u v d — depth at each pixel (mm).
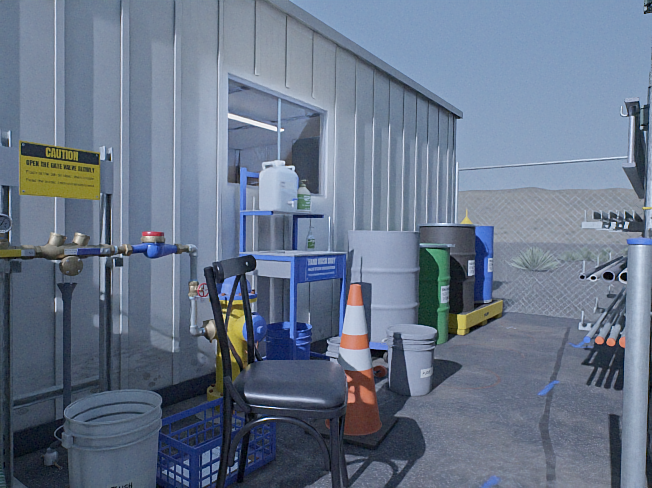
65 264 1719
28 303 1953
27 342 1954
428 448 2059
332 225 3749
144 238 2030
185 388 2601
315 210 3559
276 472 1834
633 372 1066
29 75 1933
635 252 1061
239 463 1736
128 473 1470
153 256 2041
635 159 2827
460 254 4522
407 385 2729
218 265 1299
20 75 1906
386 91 4417
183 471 1808
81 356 2139
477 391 2821
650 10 2194
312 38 3471
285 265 2681
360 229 4101
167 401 2508
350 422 2147
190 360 2641
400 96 4653
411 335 2693
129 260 2320
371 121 4205
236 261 1648
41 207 1984
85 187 1869
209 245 2730
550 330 4689
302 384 1392
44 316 2005
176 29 2492
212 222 2744
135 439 1479
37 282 1979
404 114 4710
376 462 1926
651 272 1059
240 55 2888
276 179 2824
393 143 4560
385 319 3391
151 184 2409
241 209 2869
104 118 2197
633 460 1067
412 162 4918
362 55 3911
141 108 2351
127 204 2291
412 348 2708
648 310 1056
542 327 4838
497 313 5239
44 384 2013
